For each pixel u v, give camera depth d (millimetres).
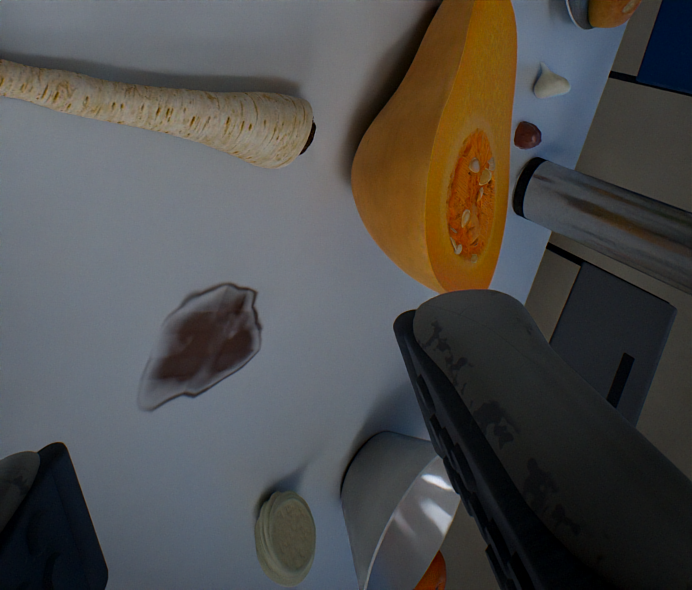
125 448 296
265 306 348
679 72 1092
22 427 252
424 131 294
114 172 255
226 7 278
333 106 349
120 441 293
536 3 513
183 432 323
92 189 250
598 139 1509
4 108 216
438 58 333
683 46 1099
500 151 367
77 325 260
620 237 481
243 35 289
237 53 289
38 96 207
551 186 540
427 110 304
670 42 1116
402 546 472
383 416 490
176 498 332
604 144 1493
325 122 347
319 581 476
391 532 478
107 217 258
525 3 498
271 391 372
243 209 316
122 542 310
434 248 281
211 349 323
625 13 524
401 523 484
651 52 1134
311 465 427
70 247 248
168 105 238
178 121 241
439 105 302
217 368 330
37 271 240
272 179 327
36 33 218
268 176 324
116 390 283
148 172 268
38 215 235
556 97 597
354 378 441
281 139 269
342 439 450
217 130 252
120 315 275
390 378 483
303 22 316
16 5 211
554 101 596
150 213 274
